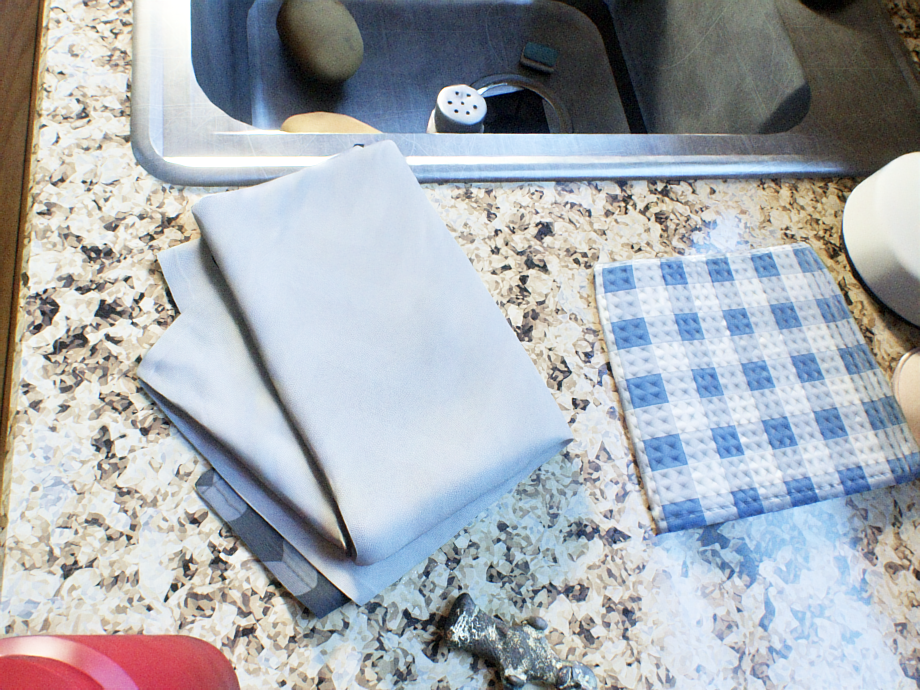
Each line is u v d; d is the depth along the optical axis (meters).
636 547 0.321
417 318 0.323
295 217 0.339
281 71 0.624
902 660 0.325
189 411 0.295
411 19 0.681
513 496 0.319
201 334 0.313
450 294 0.329
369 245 0.337
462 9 0.698
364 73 0.643
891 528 0.351
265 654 0.274
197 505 0.290
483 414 0.308
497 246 0.371
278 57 0.629
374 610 0.288
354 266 0.332
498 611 0.298
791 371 0.367
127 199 0.339
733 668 0.308
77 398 0.298
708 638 0.311
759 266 0.392
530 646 0.287
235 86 0.580
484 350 0.321
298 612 0.282
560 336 0.357
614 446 0.339
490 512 0.314
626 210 0.398
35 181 0.333
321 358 0.309
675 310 0.365
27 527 0.275
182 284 0.324
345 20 0.595
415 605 0.292
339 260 0.333
